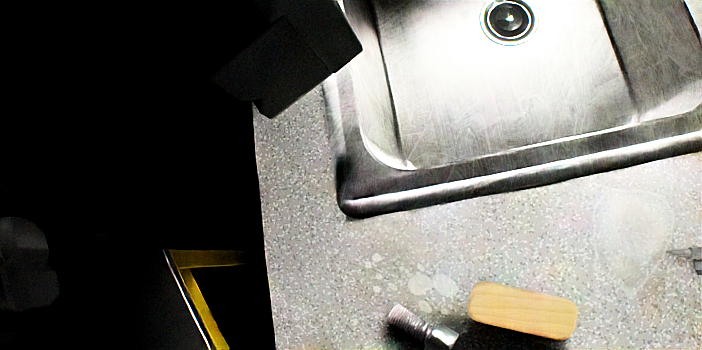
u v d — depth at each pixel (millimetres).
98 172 1602
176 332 599
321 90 468
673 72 399
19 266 58
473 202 390
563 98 537
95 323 657
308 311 420
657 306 313
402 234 406
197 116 1657
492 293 337
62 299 1297
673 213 325
